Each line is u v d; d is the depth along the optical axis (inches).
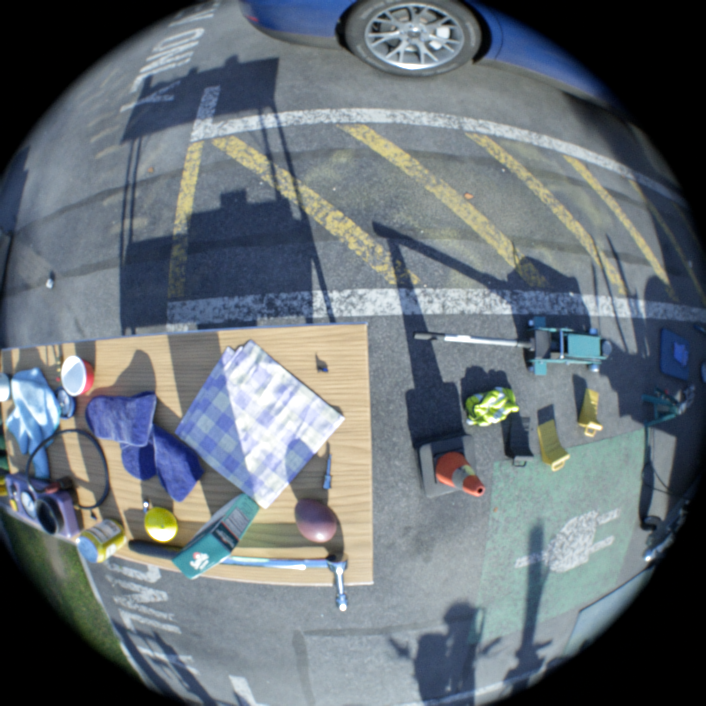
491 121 54.22
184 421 21.47
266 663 48.43
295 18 37.34
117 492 21.29
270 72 55.15
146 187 53.67
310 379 21.71
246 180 53.45
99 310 52.41
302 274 52.45
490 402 50.07
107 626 48.36
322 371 21.50
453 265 52.44
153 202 53.44
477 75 55.15
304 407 21.41
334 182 53.30
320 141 53.82
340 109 54.23
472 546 49.93
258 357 21.66
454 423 51.14
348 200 53.10
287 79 54.94
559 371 51.45
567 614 48.27
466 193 53.16
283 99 54.55
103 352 21.87
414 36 42.36
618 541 49.16
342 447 21.47
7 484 18.51
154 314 52.27
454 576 49.62
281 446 21.31
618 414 50.89
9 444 21.45
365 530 21.15
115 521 20.64
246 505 19.87
